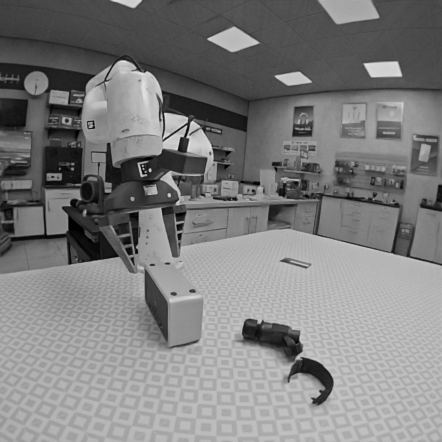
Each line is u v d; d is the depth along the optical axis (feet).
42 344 0.867
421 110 11.587
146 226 1.765
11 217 9.836
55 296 1.275
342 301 1.529
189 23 9.380
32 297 1.207
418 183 12.332
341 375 0.858
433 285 1.748
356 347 1.038
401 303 1.466
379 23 6.956
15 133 9.739
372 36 8.031
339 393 0.760
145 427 0.599
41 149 11.118
